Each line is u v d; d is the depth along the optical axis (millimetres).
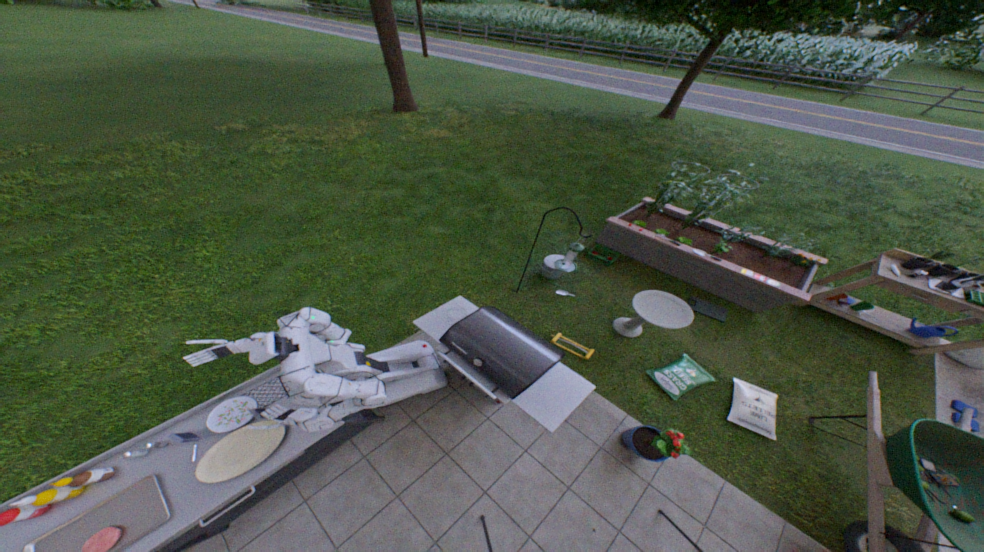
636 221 3491
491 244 3694
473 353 1526
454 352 1599
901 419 2343
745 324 2979
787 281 2913
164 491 1152
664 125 8064
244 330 2570
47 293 2706
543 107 8725
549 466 1956
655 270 3518
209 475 1186
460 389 2304
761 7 5885
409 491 1812
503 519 1741
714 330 2897
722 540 1736
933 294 2370
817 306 3112
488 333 1558
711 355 2679
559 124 7602
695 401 2349
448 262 3394
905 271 2557
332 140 5803
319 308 2796
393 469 1890
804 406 2374
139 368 2267
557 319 2877
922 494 1448
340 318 2708
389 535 1659
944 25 41732
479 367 1516
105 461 1211
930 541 1583
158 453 1242
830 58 13576
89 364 2246
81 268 2981
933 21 44671
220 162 4826
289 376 980
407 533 1670
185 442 1231
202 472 1190
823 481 1990
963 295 2352
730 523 1793
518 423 2144
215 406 1392
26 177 4168
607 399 2316
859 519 1842
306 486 1798
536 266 3416
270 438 1303
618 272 3451
